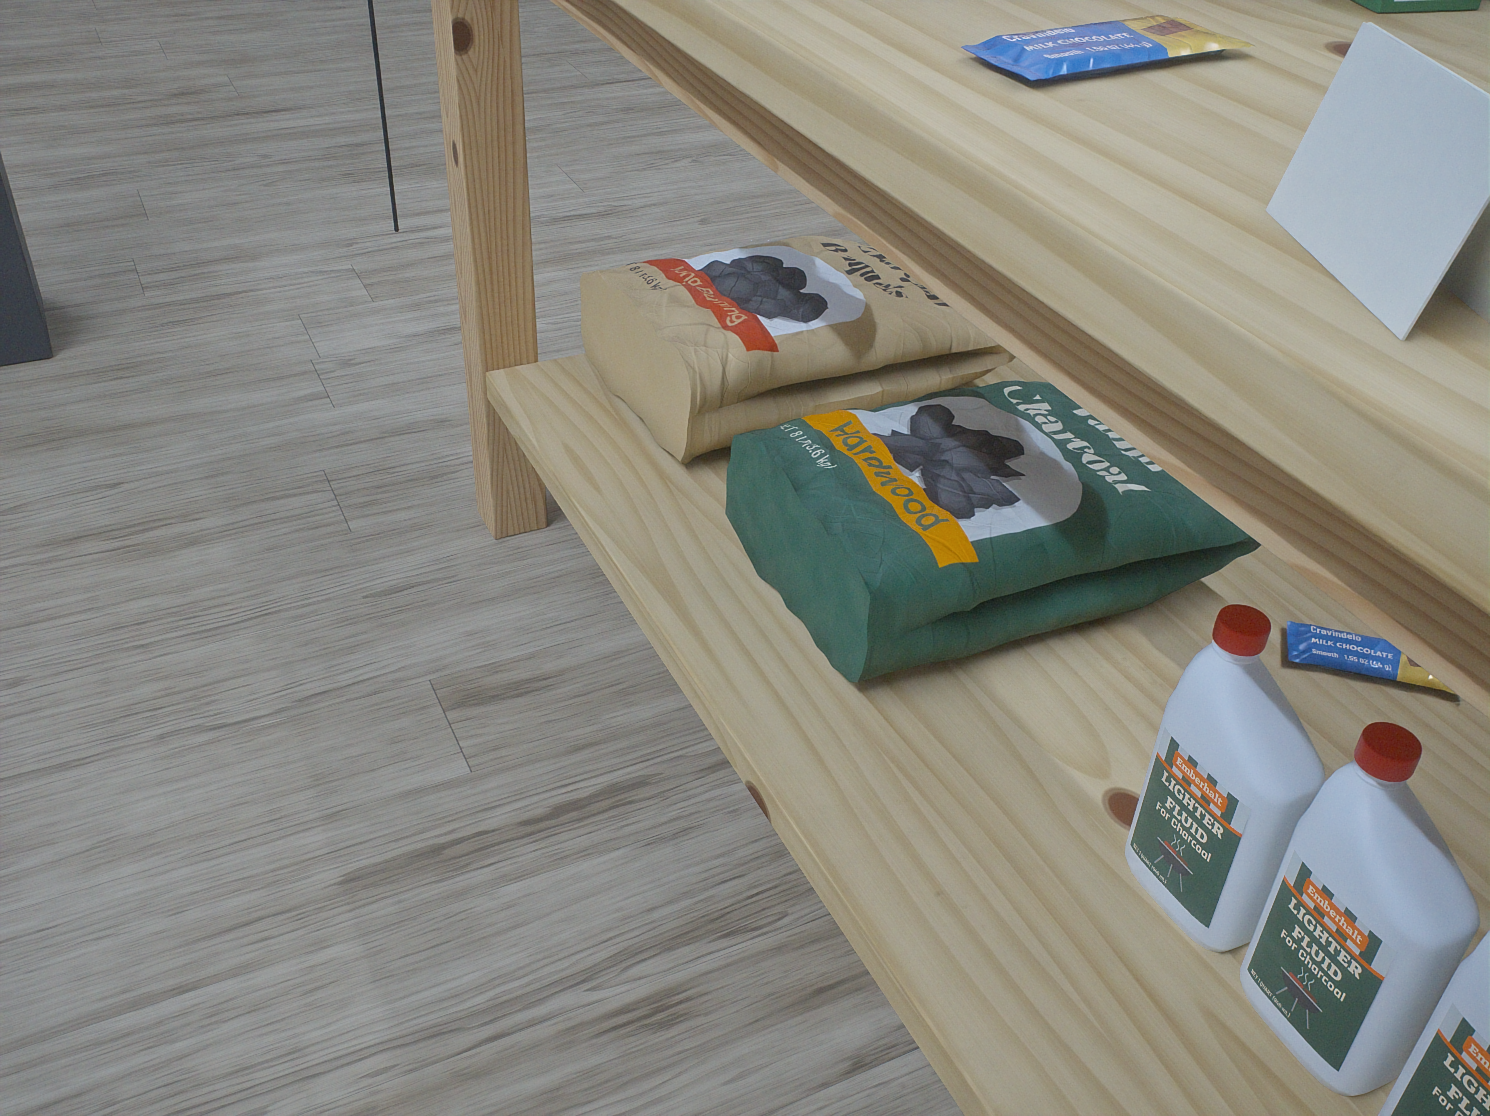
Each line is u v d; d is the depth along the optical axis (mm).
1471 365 455
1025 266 573
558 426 1486
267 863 1293
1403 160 481
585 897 1274
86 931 1225
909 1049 1158
